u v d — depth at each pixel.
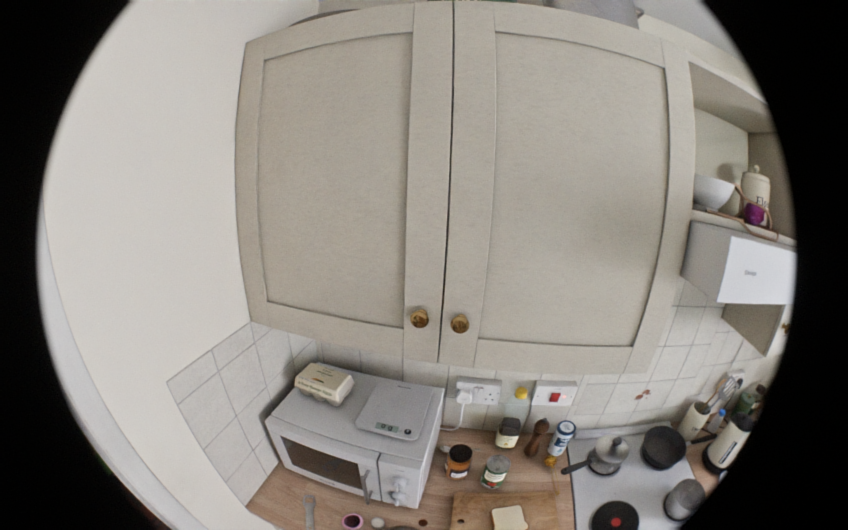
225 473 0.515
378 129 0.509
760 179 0.379
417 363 0.966
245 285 0.667
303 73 0.509
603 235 0.464
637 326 0.484
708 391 0.724
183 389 0.448
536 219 0.488
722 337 0.669
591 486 0.643
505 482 0.738
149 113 0.331
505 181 0.485
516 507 0.609
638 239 0.447
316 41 0.478
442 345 0.580
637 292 0.470
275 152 0.566
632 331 0.489
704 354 0.706
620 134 0.411
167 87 0.351
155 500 0.265
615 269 0.472
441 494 0.710
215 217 0.559
